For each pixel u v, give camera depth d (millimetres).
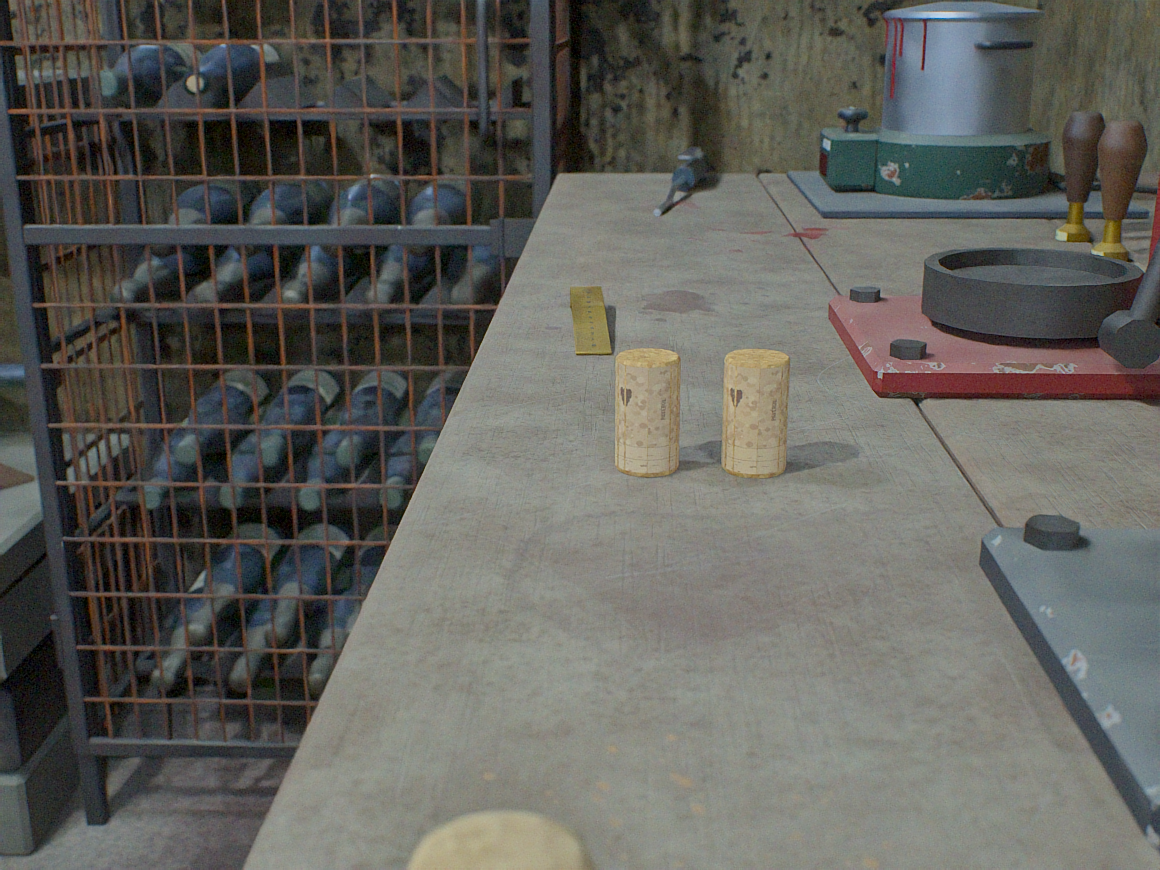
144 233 1586
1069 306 608
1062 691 333
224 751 1791
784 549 436
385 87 1927
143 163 1976
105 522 1904
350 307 1603
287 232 1578
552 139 1549
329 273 1757
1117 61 1555
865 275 870
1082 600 359
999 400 597
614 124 1929
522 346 695
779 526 455
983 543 409
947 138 1133
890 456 524
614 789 303
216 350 2056
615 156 1943
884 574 416
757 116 1919
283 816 294
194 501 1870
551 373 644
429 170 1960
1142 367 571
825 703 340
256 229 1578
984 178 1129
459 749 320
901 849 281
